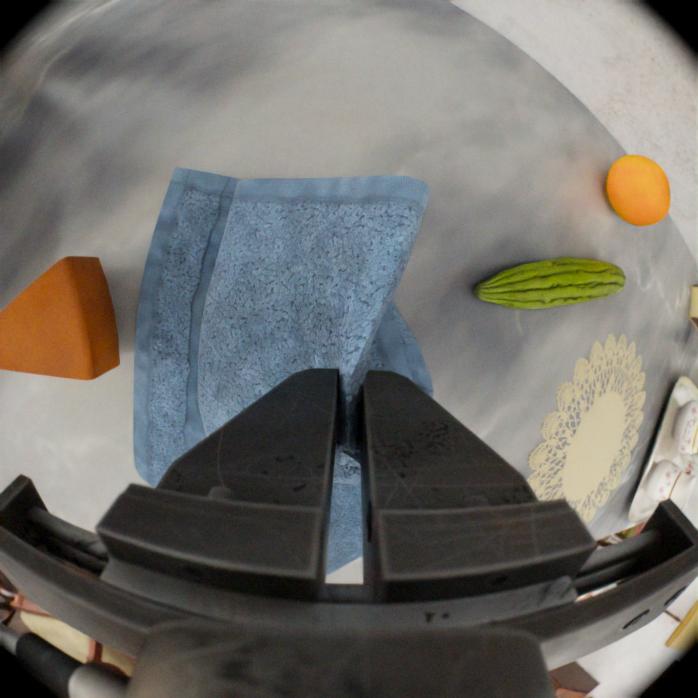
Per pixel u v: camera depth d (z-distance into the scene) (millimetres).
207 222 161
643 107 186
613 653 1348
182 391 170
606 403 289
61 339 105
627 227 271
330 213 122
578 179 238
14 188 119
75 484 158
